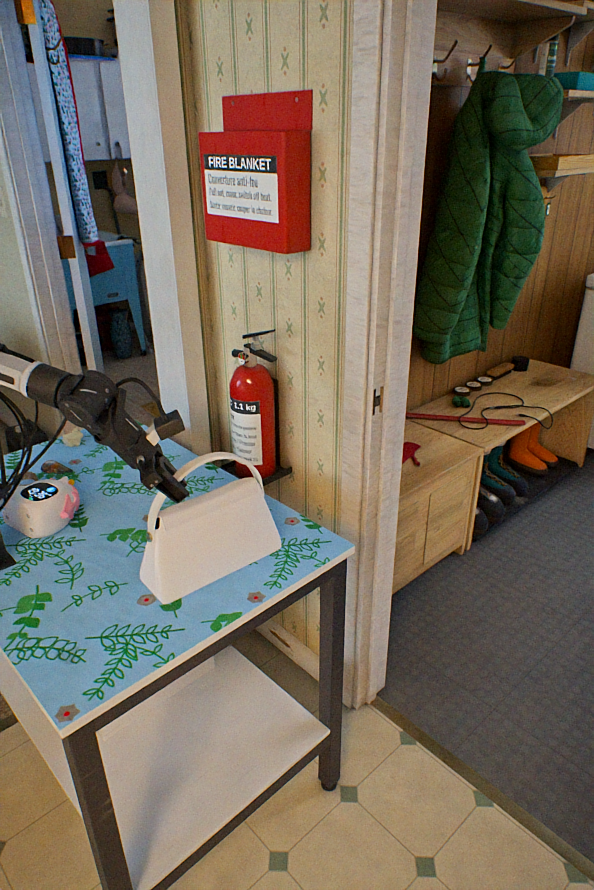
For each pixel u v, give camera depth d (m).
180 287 1.541
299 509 1.622
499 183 2.069
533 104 1.873
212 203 1.362
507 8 1.808
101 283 4.074
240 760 1.339
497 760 1.585
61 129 2.611
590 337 2.847
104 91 3.986
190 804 1.253
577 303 3.154
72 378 0.927
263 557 1.169
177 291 1.540
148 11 1.276
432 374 2.459
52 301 2.549
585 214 2.890
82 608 1.051
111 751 1.362
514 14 1.907
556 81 1.873
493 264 2.273
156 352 1.897
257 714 1.444
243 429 1.484
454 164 1.948
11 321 2.852
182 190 1.455
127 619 1.026
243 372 1.439
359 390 1.298
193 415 1.703
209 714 1.445
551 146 2.495
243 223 1.307
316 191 1.226
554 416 2.951
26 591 1.092
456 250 1.965
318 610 1.710
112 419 0.932
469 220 1.917
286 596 1.115
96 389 0.918
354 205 1.152
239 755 1.350
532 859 1.370
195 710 1.456
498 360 2.789
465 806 1.478
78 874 1.354
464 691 1.779
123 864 1.044
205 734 1.398
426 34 1.057
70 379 0.926
